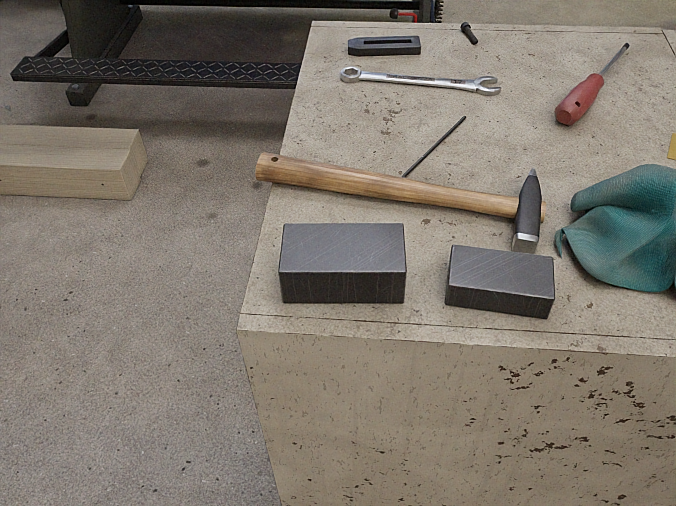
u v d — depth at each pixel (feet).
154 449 4.190
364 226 1.818
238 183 6.029
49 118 6.861
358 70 2.617
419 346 1.733
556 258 1.908
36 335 4.861
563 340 1.704
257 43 7.856
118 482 4.042
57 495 3.995
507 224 2.014
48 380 4.580
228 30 8.106
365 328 1.749
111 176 5.682
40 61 6.065
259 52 7.704
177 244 5.492
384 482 2.479
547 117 2.403
